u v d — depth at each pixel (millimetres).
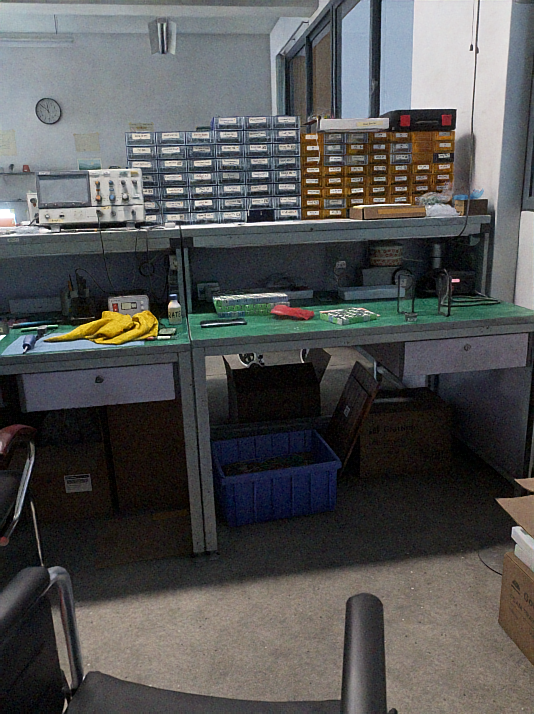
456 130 2587
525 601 1550
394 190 2740
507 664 1553
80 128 7213
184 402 1874
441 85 2693
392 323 1949
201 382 1866
